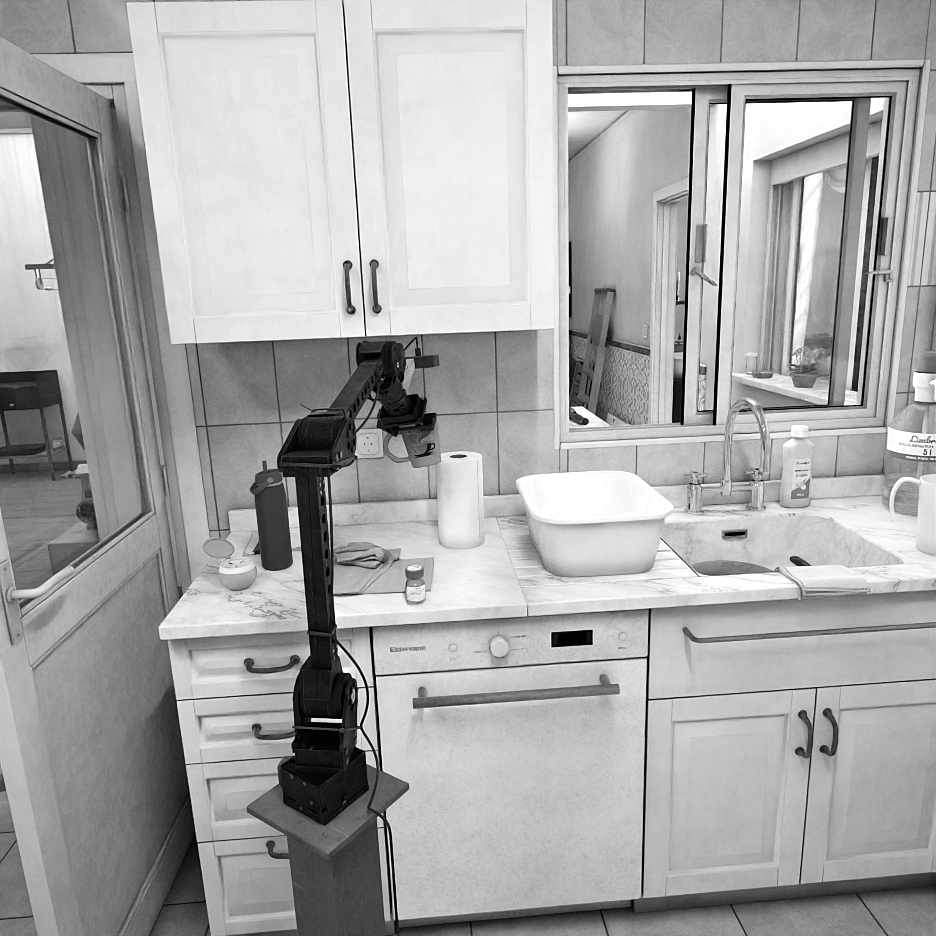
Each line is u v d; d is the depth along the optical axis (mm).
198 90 1500
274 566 1729
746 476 2133
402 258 1608
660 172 4494
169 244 1564
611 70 1847
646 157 4742
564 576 1634
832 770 1697
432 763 1610
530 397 2033
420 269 1614
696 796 1689
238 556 1845
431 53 1514
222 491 2034
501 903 1711
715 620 1584
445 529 1838
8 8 1725
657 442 2087
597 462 2091
